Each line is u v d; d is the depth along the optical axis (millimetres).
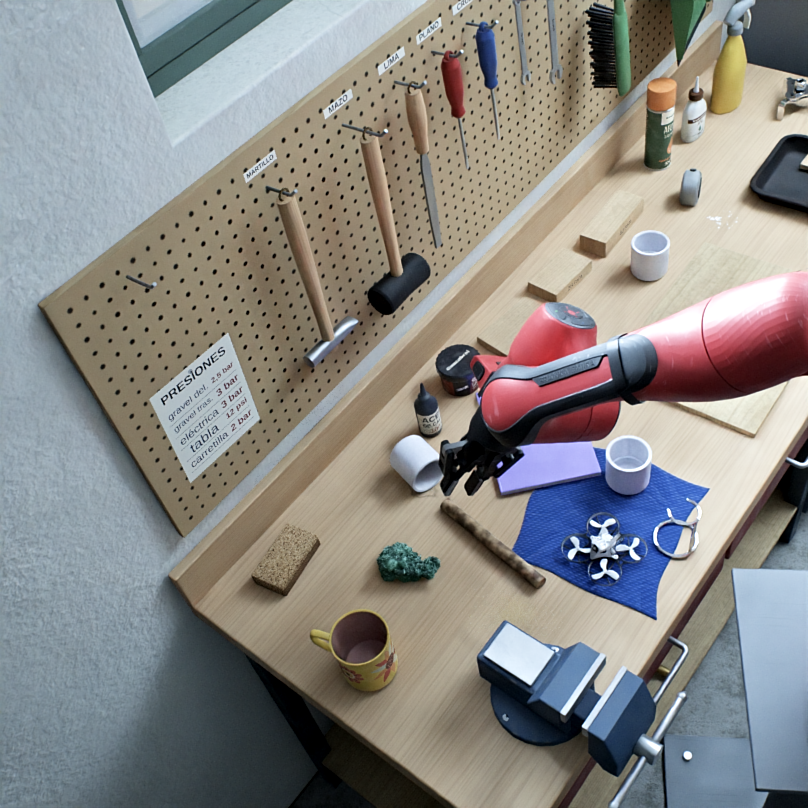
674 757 2154
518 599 1481
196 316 1297
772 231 1917
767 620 1437
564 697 1240
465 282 1823
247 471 1533
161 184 1178
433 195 1560
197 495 1458
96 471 1293
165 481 1387
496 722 1362
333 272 1495
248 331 1394
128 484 1352
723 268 1855
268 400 1499
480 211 1767
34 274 1088
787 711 1348
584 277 1912
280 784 2138
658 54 2083
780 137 2102
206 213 1234
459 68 1452
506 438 1138
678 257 1909
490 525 1574
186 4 1229
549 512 1572
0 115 978
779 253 1875
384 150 1470
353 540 1595
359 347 1638
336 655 1356
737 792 2087
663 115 1983
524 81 1619
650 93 1959
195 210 1217
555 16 1694
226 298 1329
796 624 1427
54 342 1149
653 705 1266
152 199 1177
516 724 1339
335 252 1478
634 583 1468
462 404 1748
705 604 2209
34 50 978
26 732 1399
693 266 1870
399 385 1781
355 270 1538
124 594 1444
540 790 1294
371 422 1753
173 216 1193
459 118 1521
